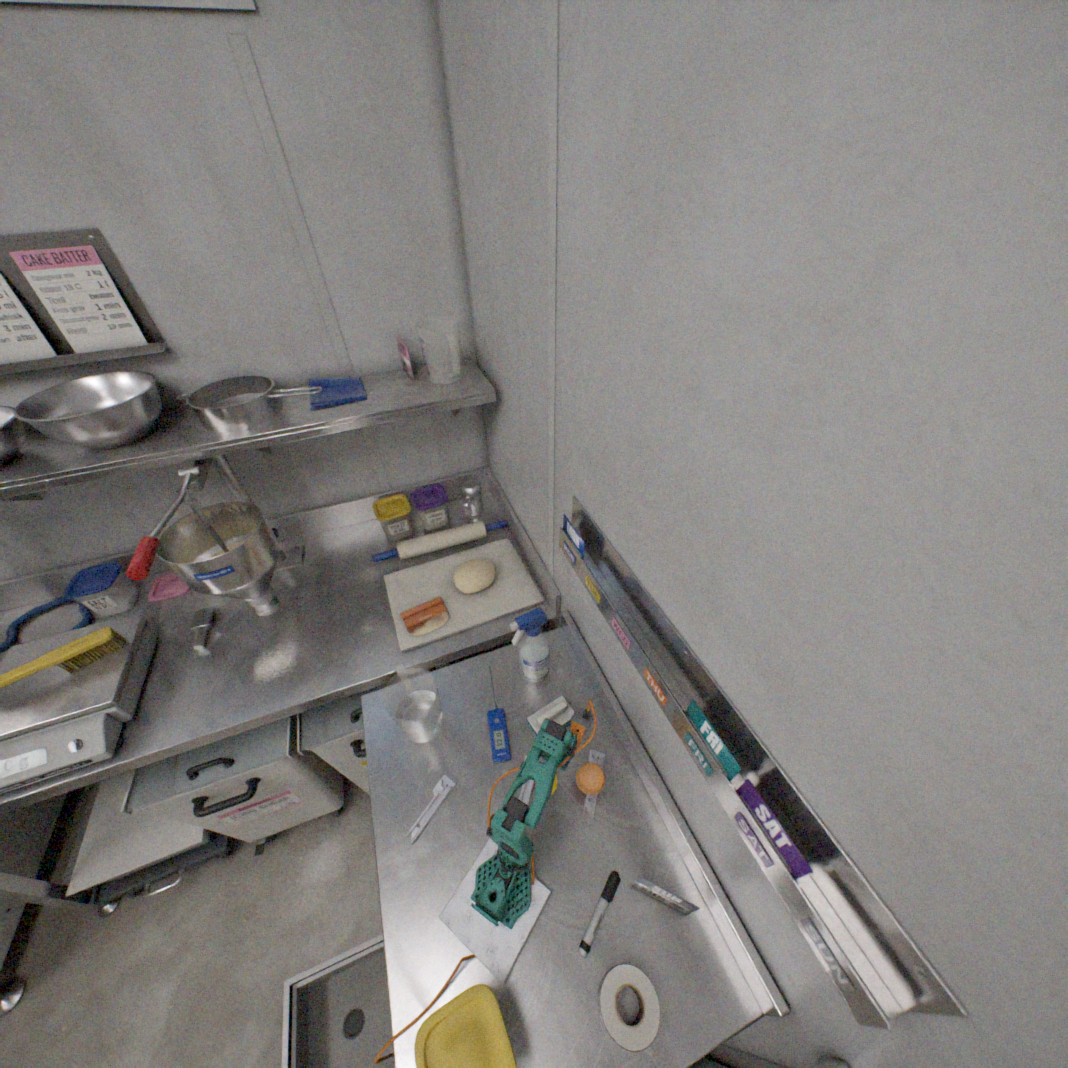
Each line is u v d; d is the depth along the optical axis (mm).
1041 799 270
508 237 848
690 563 561
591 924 736
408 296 1196
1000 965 322
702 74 355
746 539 453
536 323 832
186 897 1505
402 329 1244
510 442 1262
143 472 1241
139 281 983
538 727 981
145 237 942
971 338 242
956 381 253
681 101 381
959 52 217
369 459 1465
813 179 297
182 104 845
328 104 914
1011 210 215
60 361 983
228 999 1321
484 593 1308
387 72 915
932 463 276
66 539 1282
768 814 501
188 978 1358
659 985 692
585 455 783
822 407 335
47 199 860
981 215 225
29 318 941
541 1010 676
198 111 858
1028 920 295
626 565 740
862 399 306
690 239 414
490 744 977
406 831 858
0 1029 1290
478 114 823
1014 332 225
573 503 896
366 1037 1336
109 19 757
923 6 225
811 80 282
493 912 695
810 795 466
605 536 796
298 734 1235
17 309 928
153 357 1081
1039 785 269
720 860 711
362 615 1281
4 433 930
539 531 1225
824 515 359
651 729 839
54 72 771
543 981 700
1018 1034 323
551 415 884
